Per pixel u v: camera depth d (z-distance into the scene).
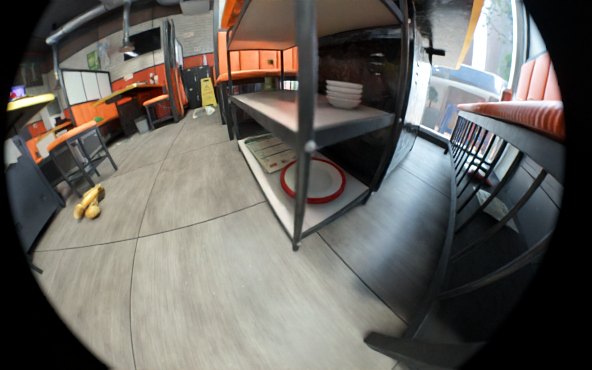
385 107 0.335
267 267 0.248
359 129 0.181
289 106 0.268
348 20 0.203
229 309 0.144
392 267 0.195
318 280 0.213
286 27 0.288
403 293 0.125
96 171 0.411
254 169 0.490
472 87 0.766
